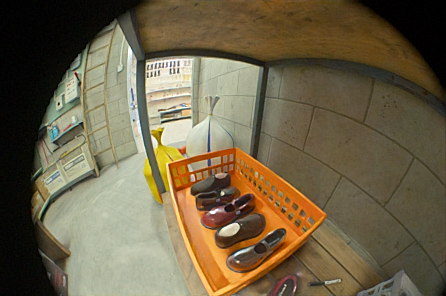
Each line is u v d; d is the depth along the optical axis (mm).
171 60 1968
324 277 318
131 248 464
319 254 388
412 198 186
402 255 213
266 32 161
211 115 725
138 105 275
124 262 391
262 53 317
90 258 291
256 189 583
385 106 185
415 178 168
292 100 467
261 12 80
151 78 2060
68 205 426
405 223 213
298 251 398
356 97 254
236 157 645
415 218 177
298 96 434
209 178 544
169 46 180
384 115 202
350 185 393
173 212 469
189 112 3209
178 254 343
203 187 533
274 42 213
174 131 2159
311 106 411
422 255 129
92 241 372
